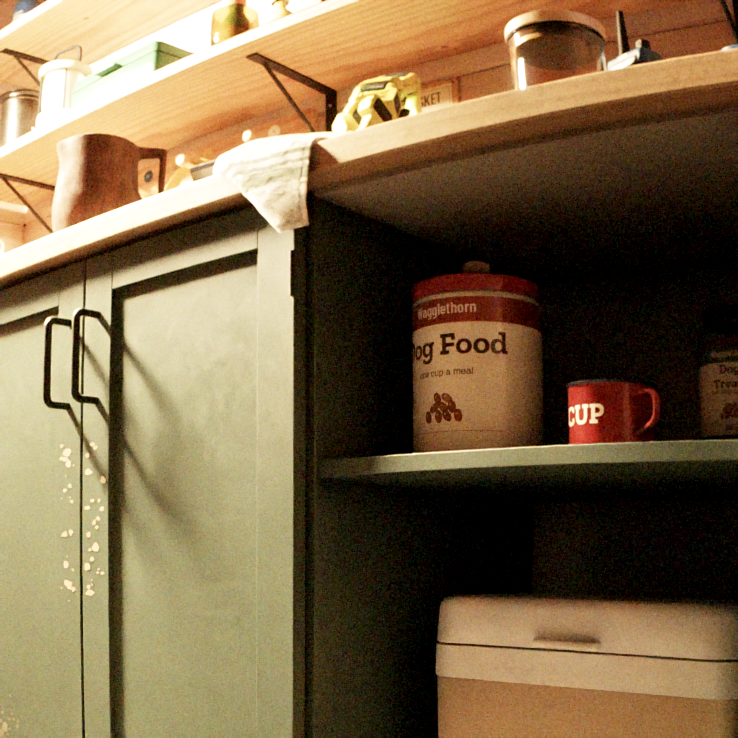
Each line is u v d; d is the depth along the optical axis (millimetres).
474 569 1328
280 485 1090
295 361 1065
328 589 1116
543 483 1109
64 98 1827
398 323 1175
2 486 1433
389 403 1172
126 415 1250
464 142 904
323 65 1489
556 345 1381
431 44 1399
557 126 848
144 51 1591
